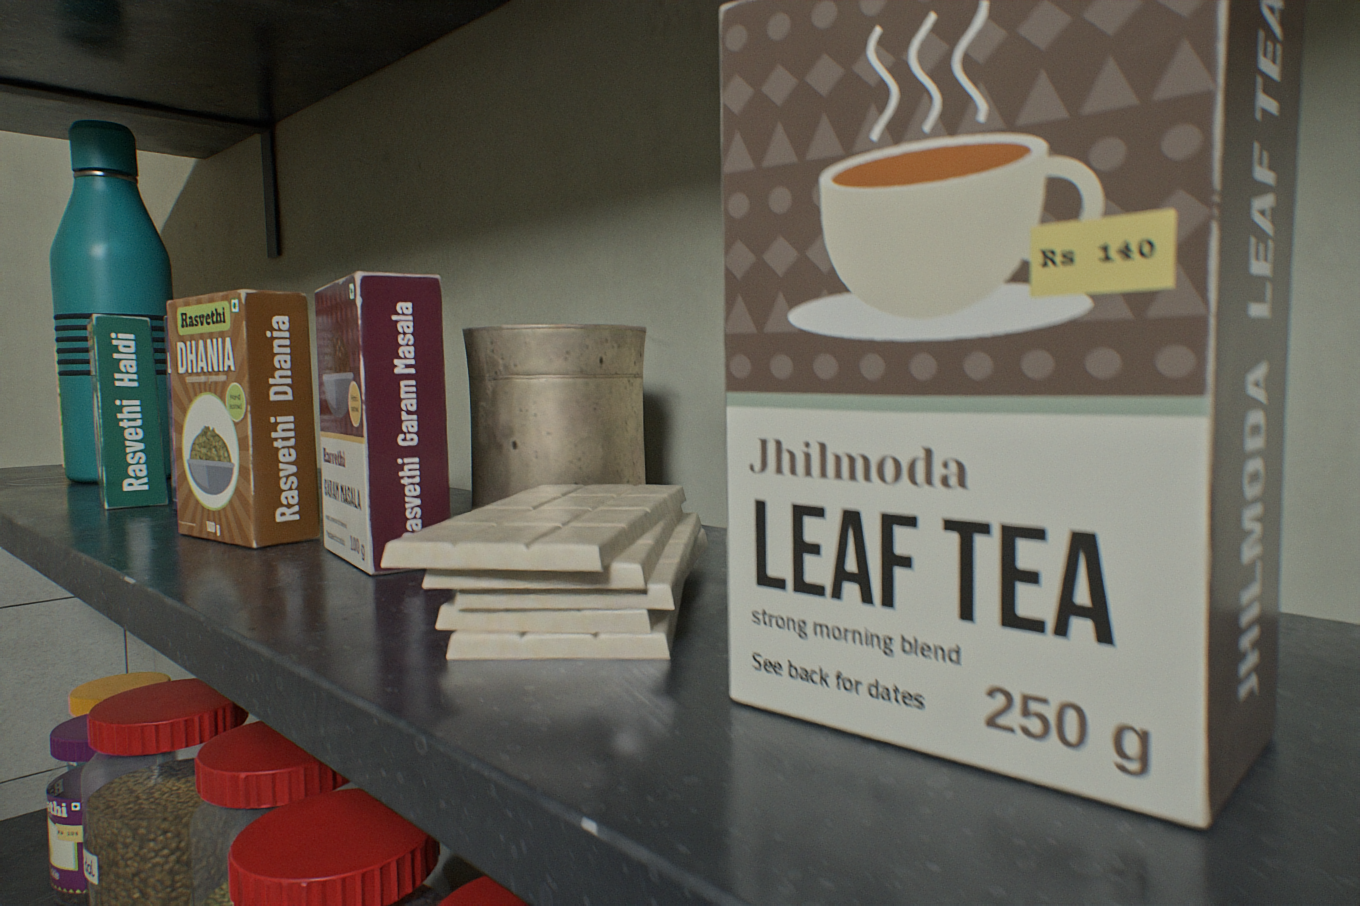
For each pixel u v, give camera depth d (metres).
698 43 0.454
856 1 0.182
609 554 0.247
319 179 0.771
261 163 0.856
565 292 0.543
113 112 0.784
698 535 0.359
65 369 0.700
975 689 0.176
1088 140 0.158
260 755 0.553
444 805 0.193
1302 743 0.189
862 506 0.189
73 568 0.429
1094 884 0.138
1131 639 0.158
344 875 0.420
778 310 0.198
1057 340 0.163
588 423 0.391
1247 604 0.169
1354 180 0.272
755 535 0.206
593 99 0.513
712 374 0.461
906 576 0.184
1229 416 0.155
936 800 0.165
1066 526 0.163
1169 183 0.150
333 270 0.764
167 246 1.068
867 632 0.190
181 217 1.026
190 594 0.334
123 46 0.631
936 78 0.173
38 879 0.762
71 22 0.590
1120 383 0.156
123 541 0.448
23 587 1.123
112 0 0.556
